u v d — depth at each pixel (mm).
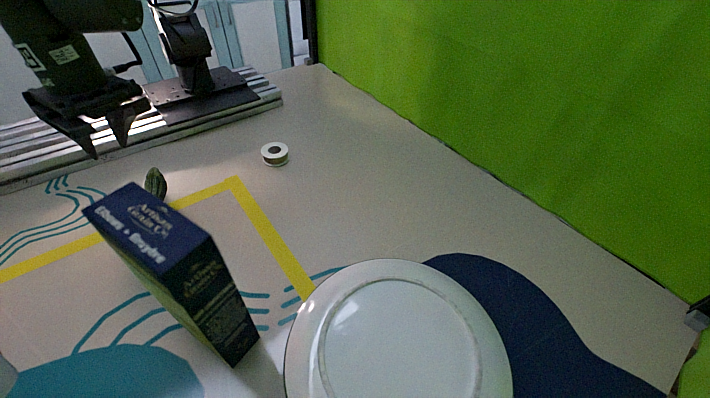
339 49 850
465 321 394
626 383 376
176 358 372
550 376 378
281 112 751
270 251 481
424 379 351
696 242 419
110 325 395
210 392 350
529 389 367
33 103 353
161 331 393
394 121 746
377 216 539
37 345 375
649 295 459
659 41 363
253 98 699
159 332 392
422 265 468
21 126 601
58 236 482
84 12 282
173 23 591
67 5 278
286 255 477
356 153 656
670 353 403
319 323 389
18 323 392
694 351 915
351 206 553
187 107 662
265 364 372
